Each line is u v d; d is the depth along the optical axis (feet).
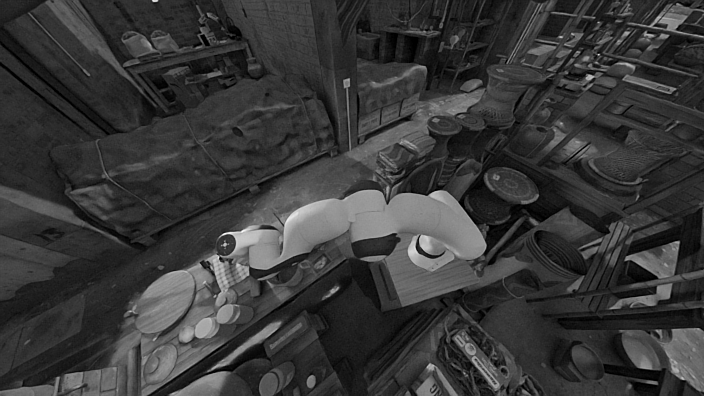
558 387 3.394
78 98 7.050
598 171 3.456
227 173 5.918
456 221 1.530
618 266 3.581
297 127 6.560
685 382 2.271
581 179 3.611
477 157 5.233
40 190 3.831
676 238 3.418
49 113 5.001
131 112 9.674
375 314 4.442
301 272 2.498
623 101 2.527
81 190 4.066
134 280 5.150
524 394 2.891
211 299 2.497
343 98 6.521
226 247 1.642
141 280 5.149
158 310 2.200
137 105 10.712
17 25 5.130
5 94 3.988
